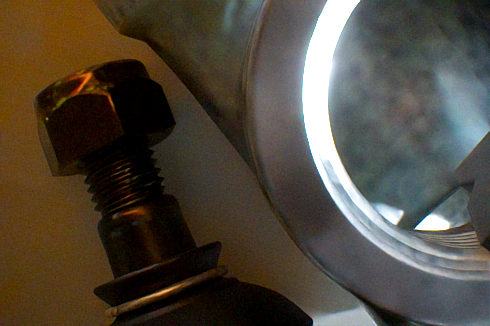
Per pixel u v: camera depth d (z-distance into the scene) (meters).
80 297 0.156
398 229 0.091
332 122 0.142
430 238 0.098
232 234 0.154
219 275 0.135
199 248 0.132
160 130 0.136
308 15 0.087
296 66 0.087
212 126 0.151
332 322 0.156
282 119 0.087
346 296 0.155
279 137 0.087
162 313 0.128
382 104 0.144
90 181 0.138
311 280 0.155
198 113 0.151
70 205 0.154
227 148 0.152
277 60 0.087
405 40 0.140
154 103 0.137
